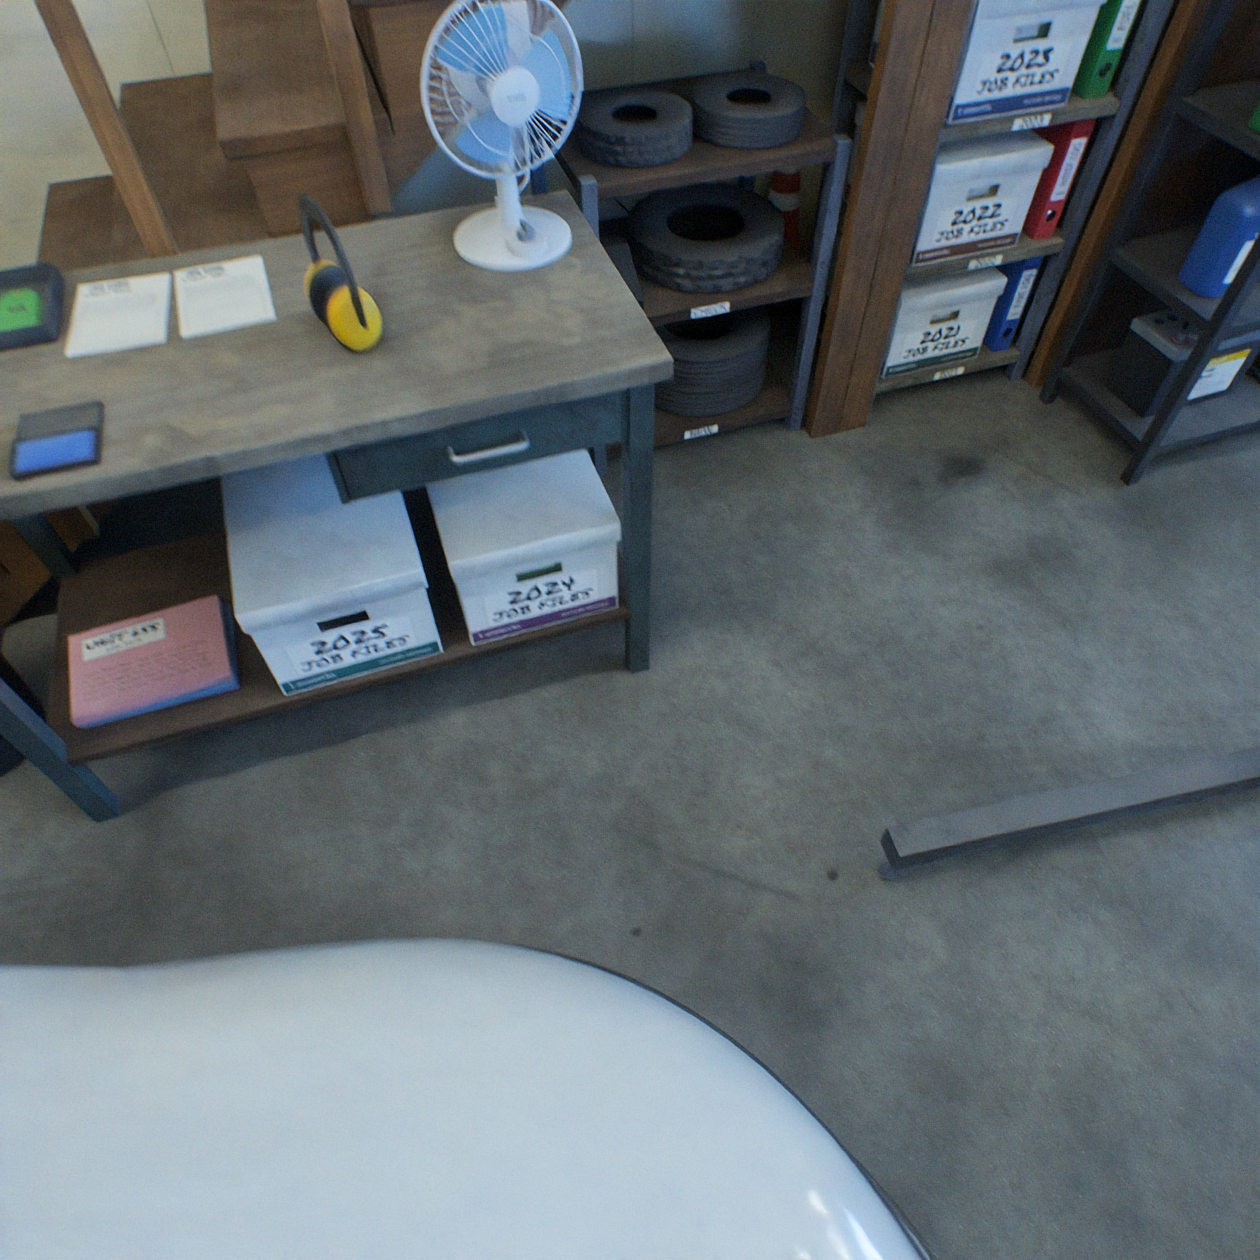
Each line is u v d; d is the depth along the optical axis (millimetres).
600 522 1682
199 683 1722
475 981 548
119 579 1944
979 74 1973
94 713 1678
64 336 1419
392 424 1297
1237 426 2404
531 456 1464
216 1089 455
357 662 1749
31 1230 380
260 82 1666
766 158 1935
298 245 1594
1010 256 2368
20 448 1226
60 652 1819
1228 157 2297
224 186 1839
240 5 1932
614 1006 559
